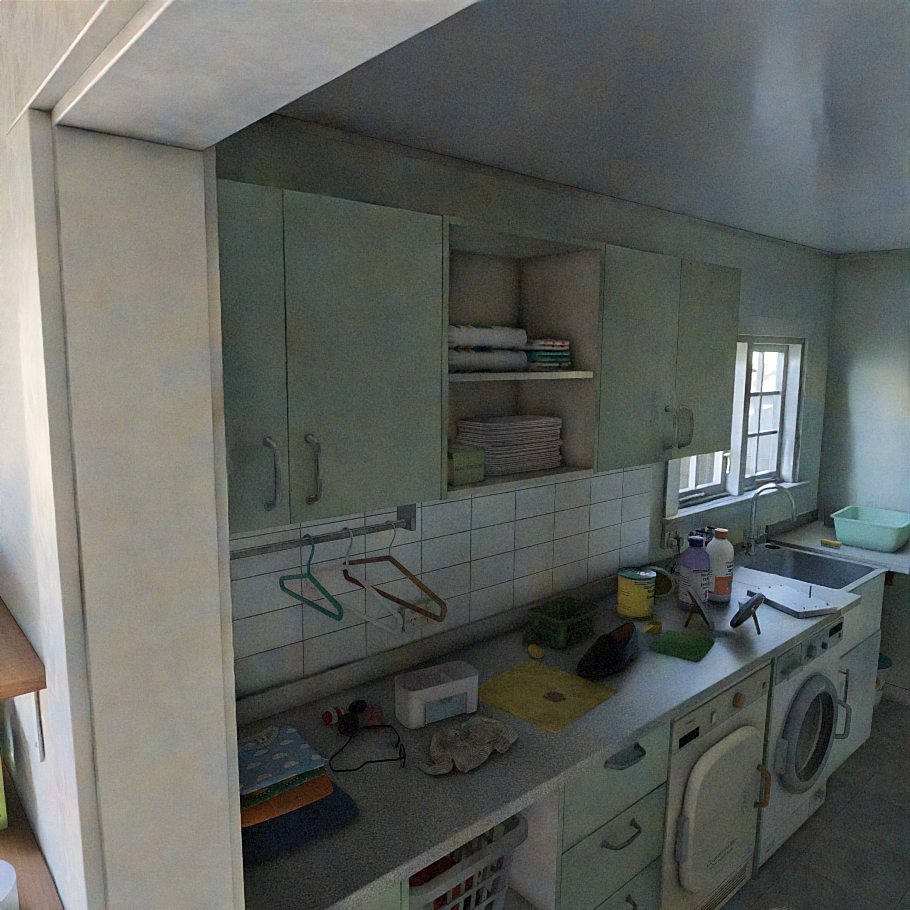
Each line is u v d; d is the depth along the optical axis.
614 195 2.449
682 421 2.347
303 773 1.407
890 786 3.019
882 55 1.271
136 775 0.657
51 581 0.633
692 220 2.835
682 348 2.298
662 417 2.266
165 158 0.613
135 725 0.652
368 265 1.476
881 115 1.591
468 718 1.803
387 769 1.577
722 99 1.511
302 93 0.492
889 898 2.385
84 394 0.592
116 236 0.595
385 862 1.286
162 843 0.681
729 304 2.466
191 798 0.696
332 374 1.448
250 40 0.407
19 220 0.608
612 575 2.751
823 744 2.714
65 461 0.599
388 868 1.271
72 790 0.648
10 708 1.047
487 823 1.421
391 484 1.580
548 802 1.667
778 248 3.363
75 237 0.574
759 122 1.657
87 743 0.636
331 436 1.463
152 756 0.666
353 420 1.494
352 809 1.412
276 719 1.788
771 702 2.380
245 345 1.318
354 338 1.473
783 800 2.583
